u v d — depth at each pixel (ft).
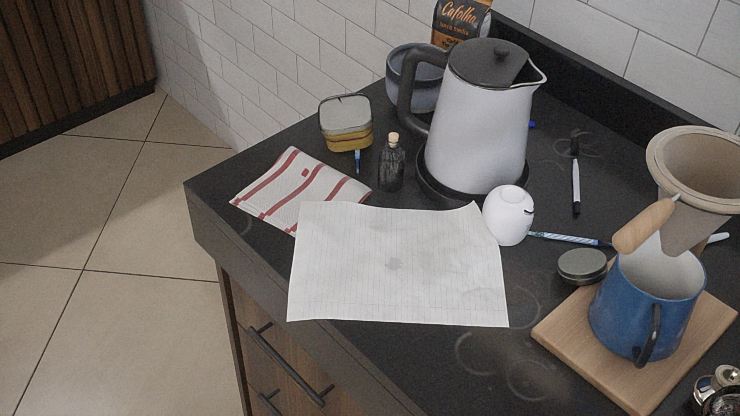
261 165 3.839
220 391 6.272
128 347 6.557
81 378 6.321
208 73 8.003
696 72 3.660
